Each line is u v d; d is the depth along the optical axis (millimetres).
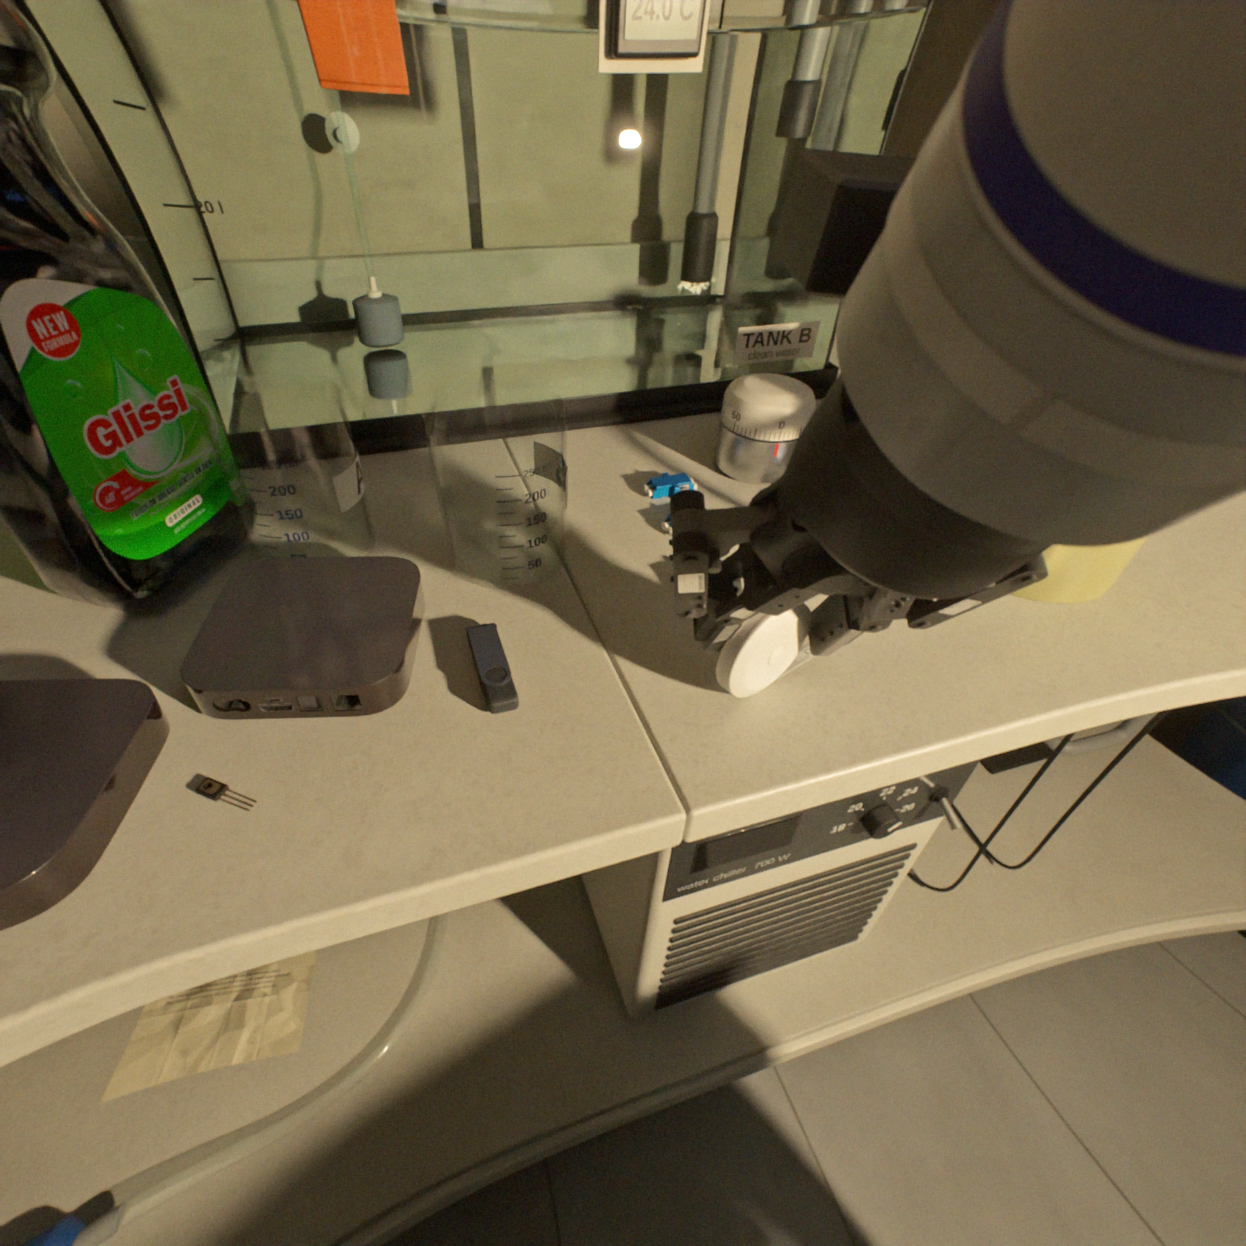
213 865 265
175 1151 688
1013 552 175
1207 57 93
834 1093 868
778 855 583
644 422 564
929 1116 860
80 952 242
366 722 320
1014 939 848
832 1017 775
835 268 216
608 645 363
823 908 693
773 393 461
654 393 565
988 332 121
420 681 340
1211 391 110
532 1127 692
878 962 821
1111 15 99
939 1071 892
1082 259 105
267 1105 705
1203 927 906
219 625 332
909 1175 822
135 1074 729
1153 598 405
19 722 285
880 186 202
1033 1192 831
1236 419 113
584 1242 768
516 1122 695
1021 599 401
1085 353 112
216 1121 699
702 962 685
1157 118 96
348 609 343
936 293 128
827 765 308
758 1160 818
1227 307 101
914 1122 854
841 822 580
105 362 316
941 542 175
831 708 334
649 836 288
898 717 331
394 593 353
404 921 270
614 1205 786
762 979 803
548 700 332
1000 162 111
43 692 297
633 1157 815
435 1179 664
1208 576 421
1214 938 1051
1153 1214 842
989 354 123
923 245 129
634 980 691
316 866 266
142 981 240
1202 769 1169
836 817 570
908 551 183
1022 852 936
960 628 380
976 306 121
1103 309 107
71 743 277
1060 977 986
